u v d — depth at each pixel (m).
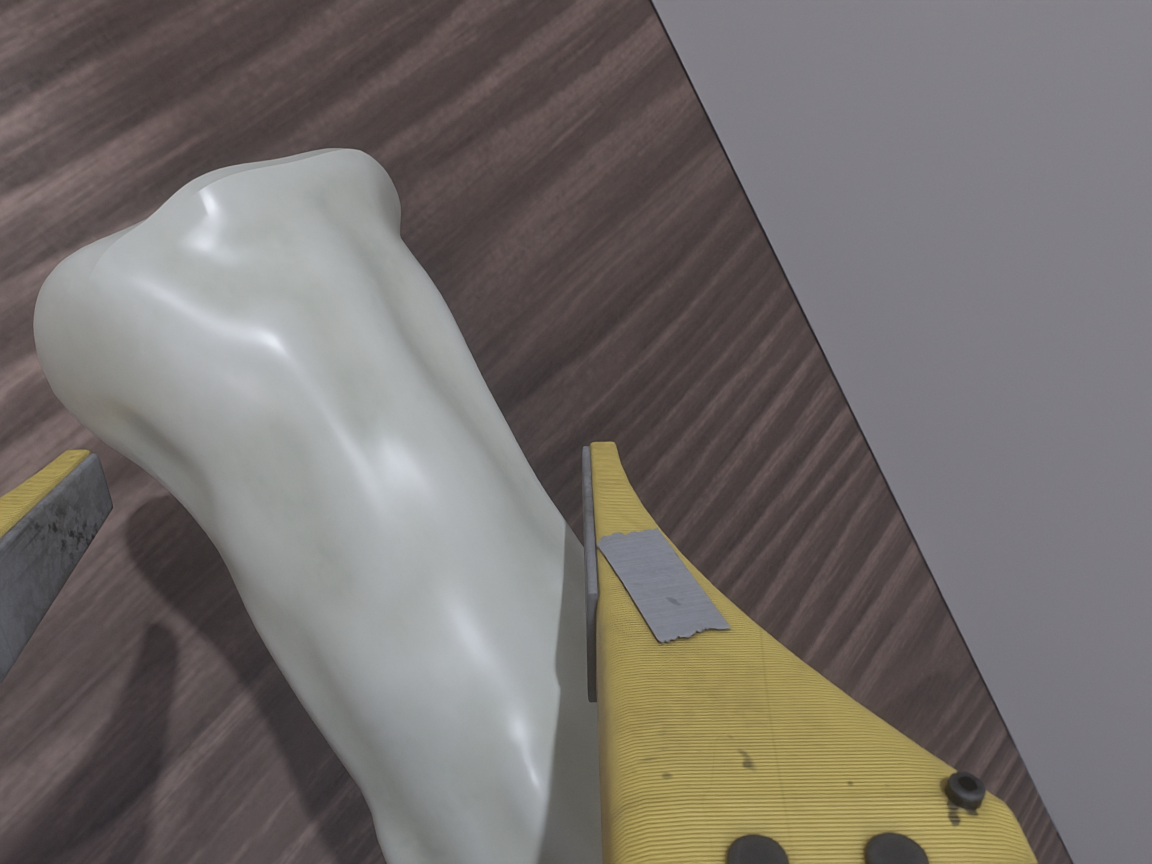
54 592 0.126
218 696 0.202
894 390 0.308
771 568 0.308
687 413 0.281
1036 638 0.351
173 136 0.190
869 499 0.338
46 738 0.182
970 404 0.292
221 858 0.204
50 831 0.183
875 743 0.081
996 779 0.405
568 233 0.251
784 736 0.082
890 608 0.350
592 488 0.126
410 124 0.221
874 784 0.076
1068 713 0.371
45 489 0.127
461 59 0.229
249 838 0.207
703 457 0.286
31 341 0.177
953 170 0.241
